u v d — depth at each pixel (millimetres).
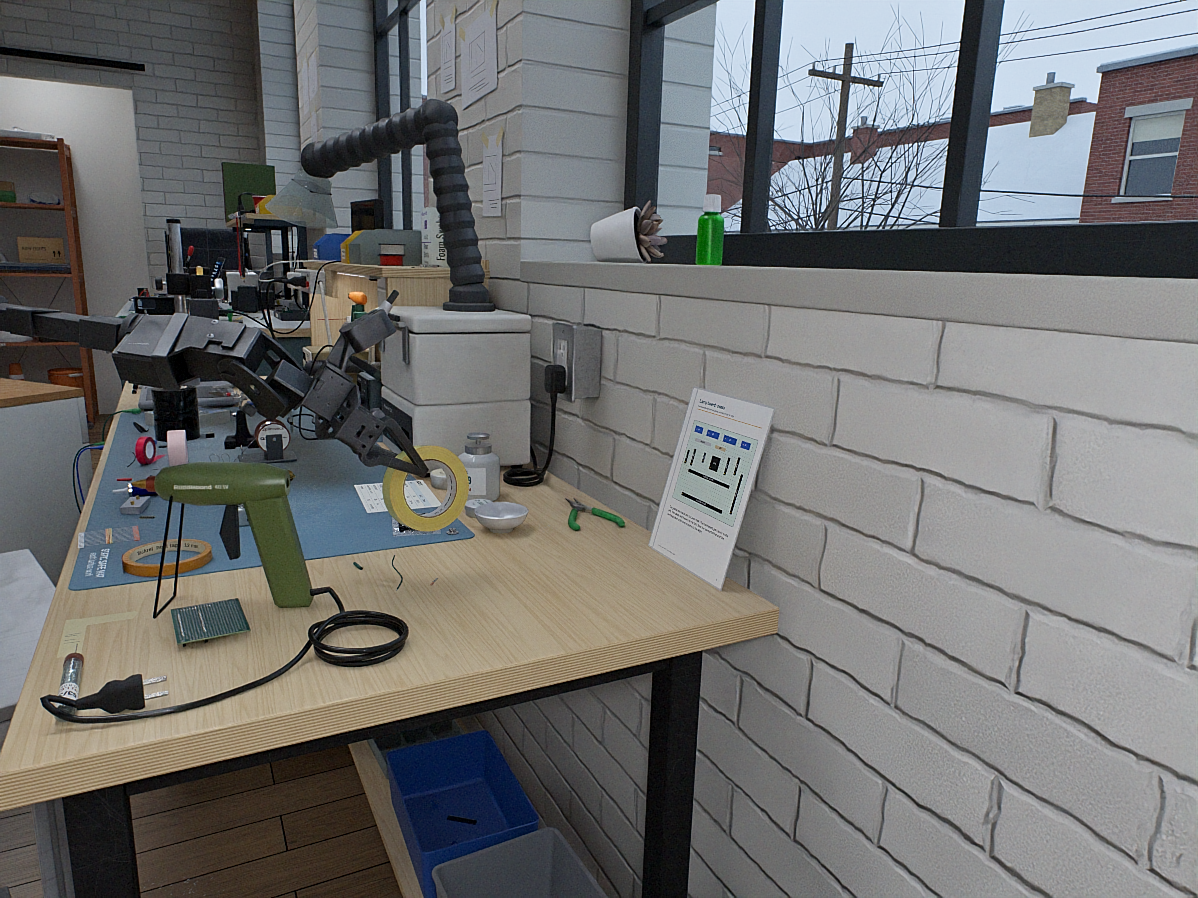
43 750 572
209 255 4682
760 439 881
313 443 1518
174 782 645
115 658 703
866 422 757
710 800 1046
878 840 784
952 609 687
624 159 1530
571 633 778
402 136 1365
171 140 5023
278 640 745
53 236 5378
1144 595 546
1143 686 551
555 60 1429
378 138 1378
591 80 1468
